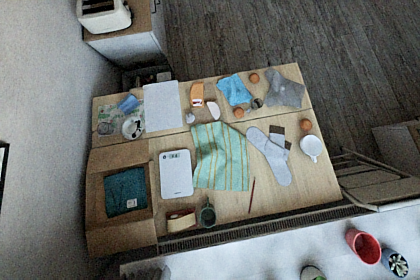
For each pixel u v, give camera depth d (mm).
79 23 1462
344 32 2360
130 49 1705
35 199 883
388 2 2482
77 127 1248
